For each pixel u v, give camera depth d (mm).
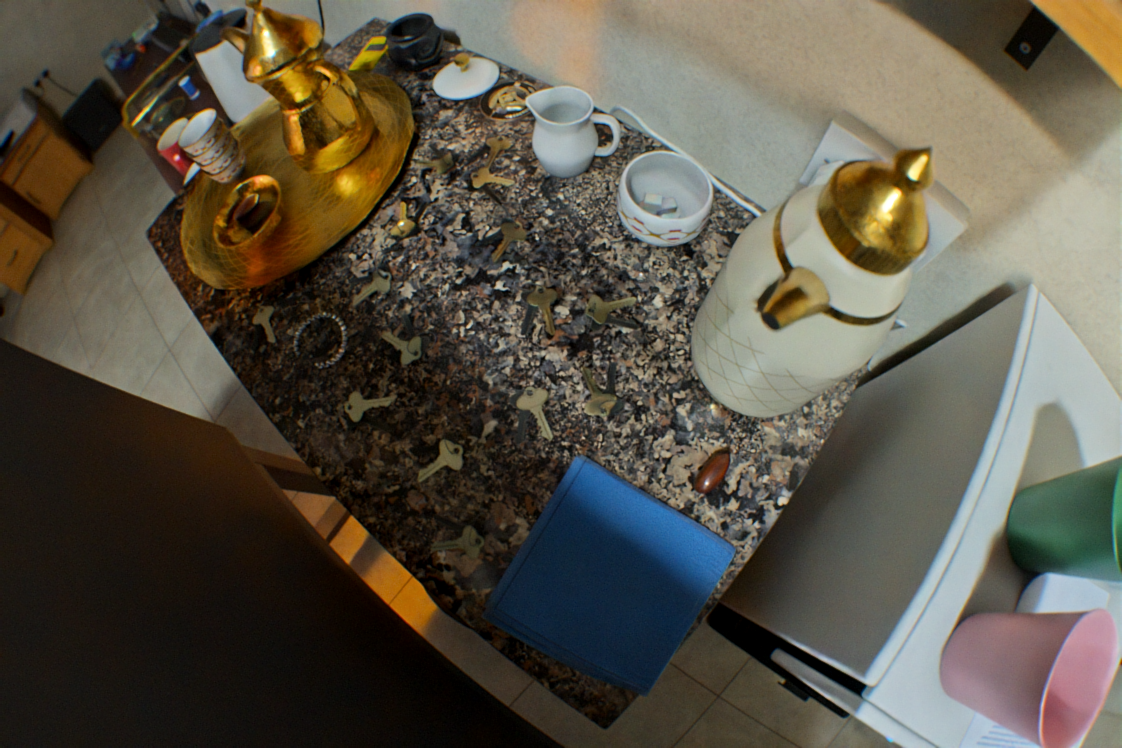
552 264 484
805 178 412
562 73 552
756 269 285
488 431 443
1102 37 51
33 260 1556
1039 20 143
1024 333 269
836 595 321
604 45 465
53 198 1600
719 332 353
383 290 477
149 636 210
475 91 539
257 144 548
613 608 395
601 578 401
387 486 432
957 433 298
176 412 508
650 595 397
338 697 332
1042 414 253
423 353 459
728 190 498
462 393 453
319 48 386
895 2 223
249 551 419
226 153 472
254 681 267
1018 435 250
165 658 208
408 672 463
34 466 202
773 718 1111
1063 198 227
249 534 448
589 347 461
